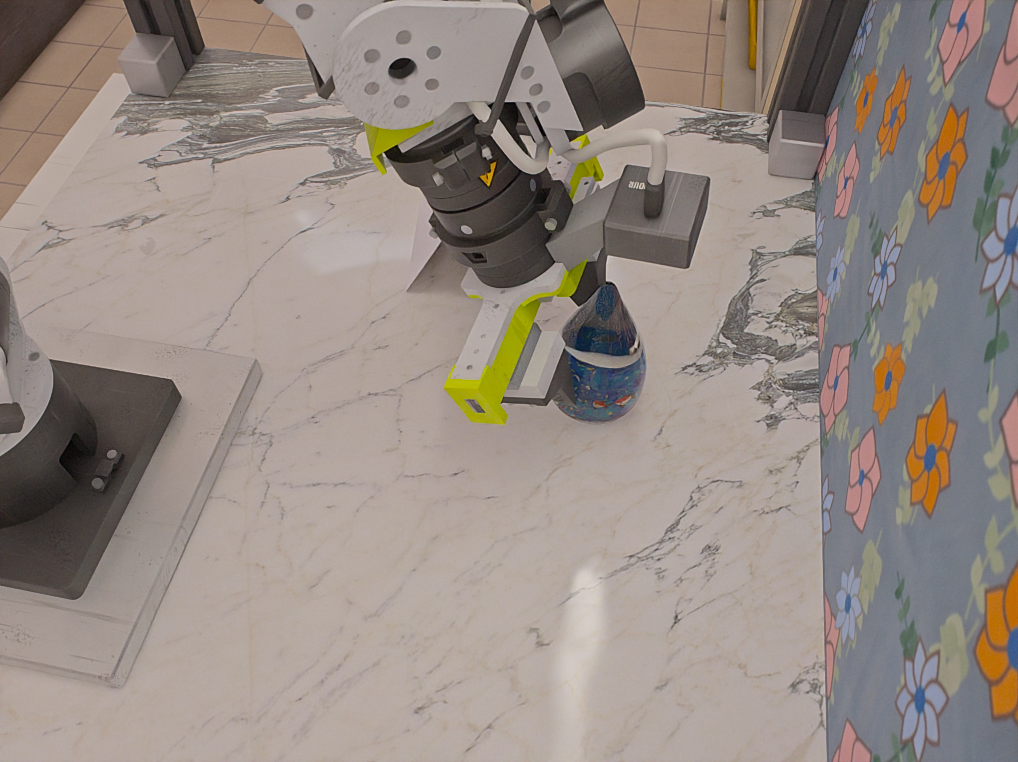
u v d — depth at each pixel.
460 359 0.428
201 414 0.532
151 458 0.514
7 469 0.437
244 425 0.548
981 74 0.374
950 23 0.424
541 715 0.445
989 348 0.323
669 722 0.443
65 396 0.468
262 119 0.727
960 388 0.344
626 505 0.515
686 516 0.511
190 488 0.502
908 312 0.418
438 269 0.627
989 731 0.279
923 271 0.406
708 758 0.433
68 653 0.446
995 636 0.285
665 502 0.516
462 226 0.414
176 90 0.750
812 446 0.539
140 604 0.461
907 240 0.436
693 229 0.381
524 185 0.407
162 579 0.476
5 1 2.157
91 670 0.441
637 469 0.530
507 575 0.489
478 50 0.330
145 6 0.726
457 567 0.492
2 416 0.404
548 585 0.486
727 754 0.434
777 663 0.460
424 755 0.433
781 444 0.540
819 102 0.668
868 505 0.431
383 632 0.470
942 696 0.316
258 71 0.766
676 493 0.520
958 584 0.318
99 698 0.449
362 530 0.505
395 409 0.555
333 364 0.576
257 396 0.561
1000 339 0.316
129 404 0.519
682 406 0.557
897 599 0.374
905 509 0.381
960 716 0.300
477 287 0.457
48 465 0.459
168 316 0.600
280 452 0.536
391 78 0.332
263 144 0.708
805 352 0.583
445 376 0.571
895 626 0.371
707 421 0.550
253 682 0.454
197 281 0.620
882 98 0.524
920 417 0.381
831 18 0.621
